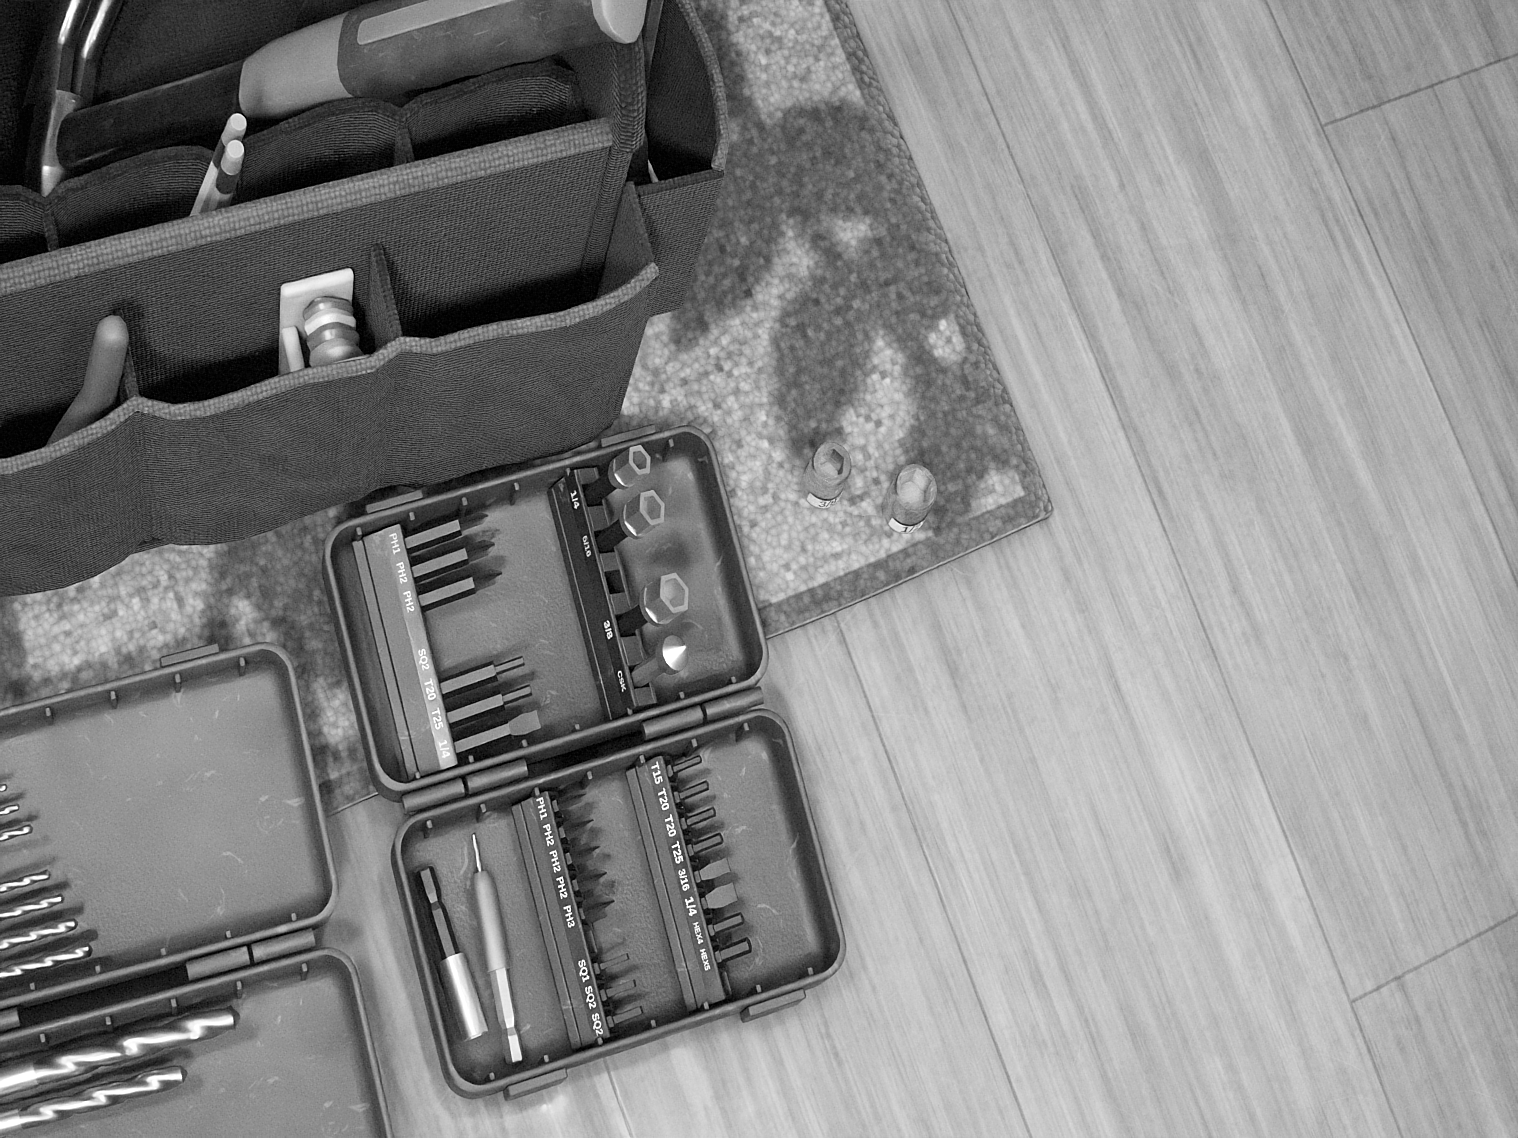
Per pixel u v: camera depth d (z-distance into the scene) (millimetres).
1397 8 1281
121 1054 1015
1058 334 1198
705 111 1065
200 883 1052
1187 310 1213
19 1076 1007
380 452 1070
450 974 1055
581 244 1061
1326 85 1261
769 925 1096
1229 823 1148
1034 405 1186
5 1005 1004
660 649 1068
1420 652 1187
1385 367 1224
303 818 1064
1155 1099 1109
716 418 1148
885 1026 1097
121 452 984
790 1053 1087
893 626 1146
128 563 1085
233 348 1039
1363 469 1207
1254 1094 1117
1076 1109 1102
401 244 1009
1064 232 1213
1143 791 1145
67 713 1049
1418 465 1213
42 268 935
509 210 1014
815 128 1195
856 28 1213
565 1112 1065
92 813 1048
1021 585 1162
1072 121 1230
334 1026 1051
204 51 1146
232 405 967
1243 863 1144
